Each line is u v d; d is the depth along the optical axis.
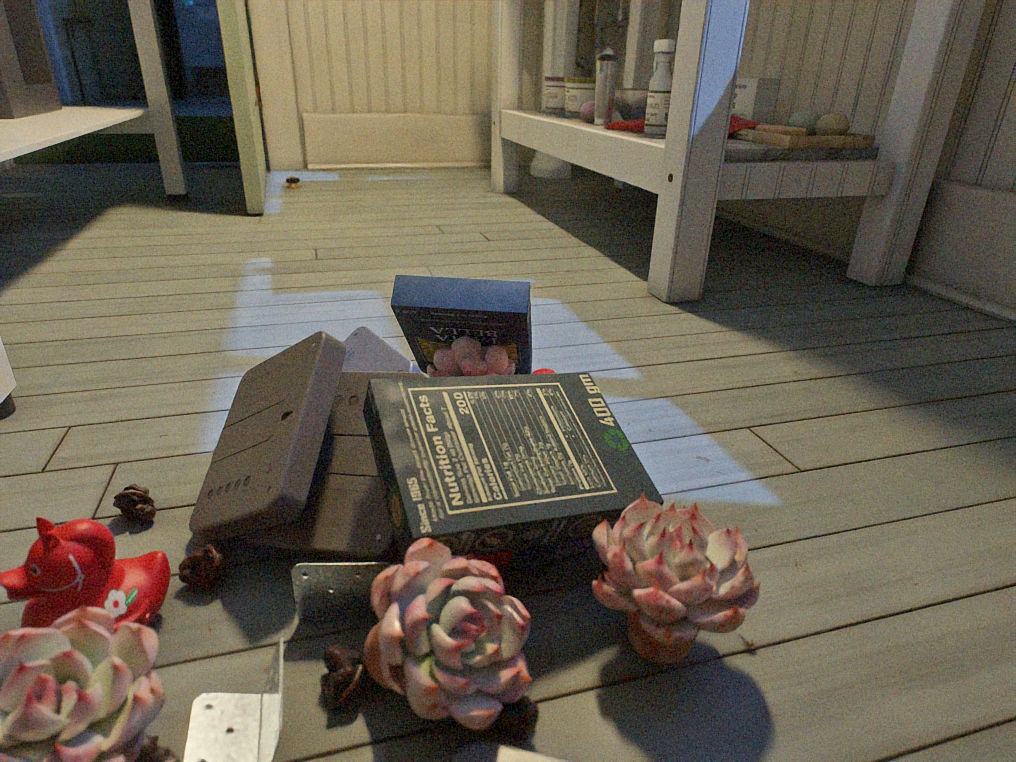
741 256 1.383
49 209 1.637
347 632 0.441
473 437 0.458
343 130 2.340
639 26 1.917
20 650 0.305
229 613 0.454
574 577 0.494
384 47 2.282
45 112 1.421
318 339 0.513
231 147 2.386
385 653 0.326
